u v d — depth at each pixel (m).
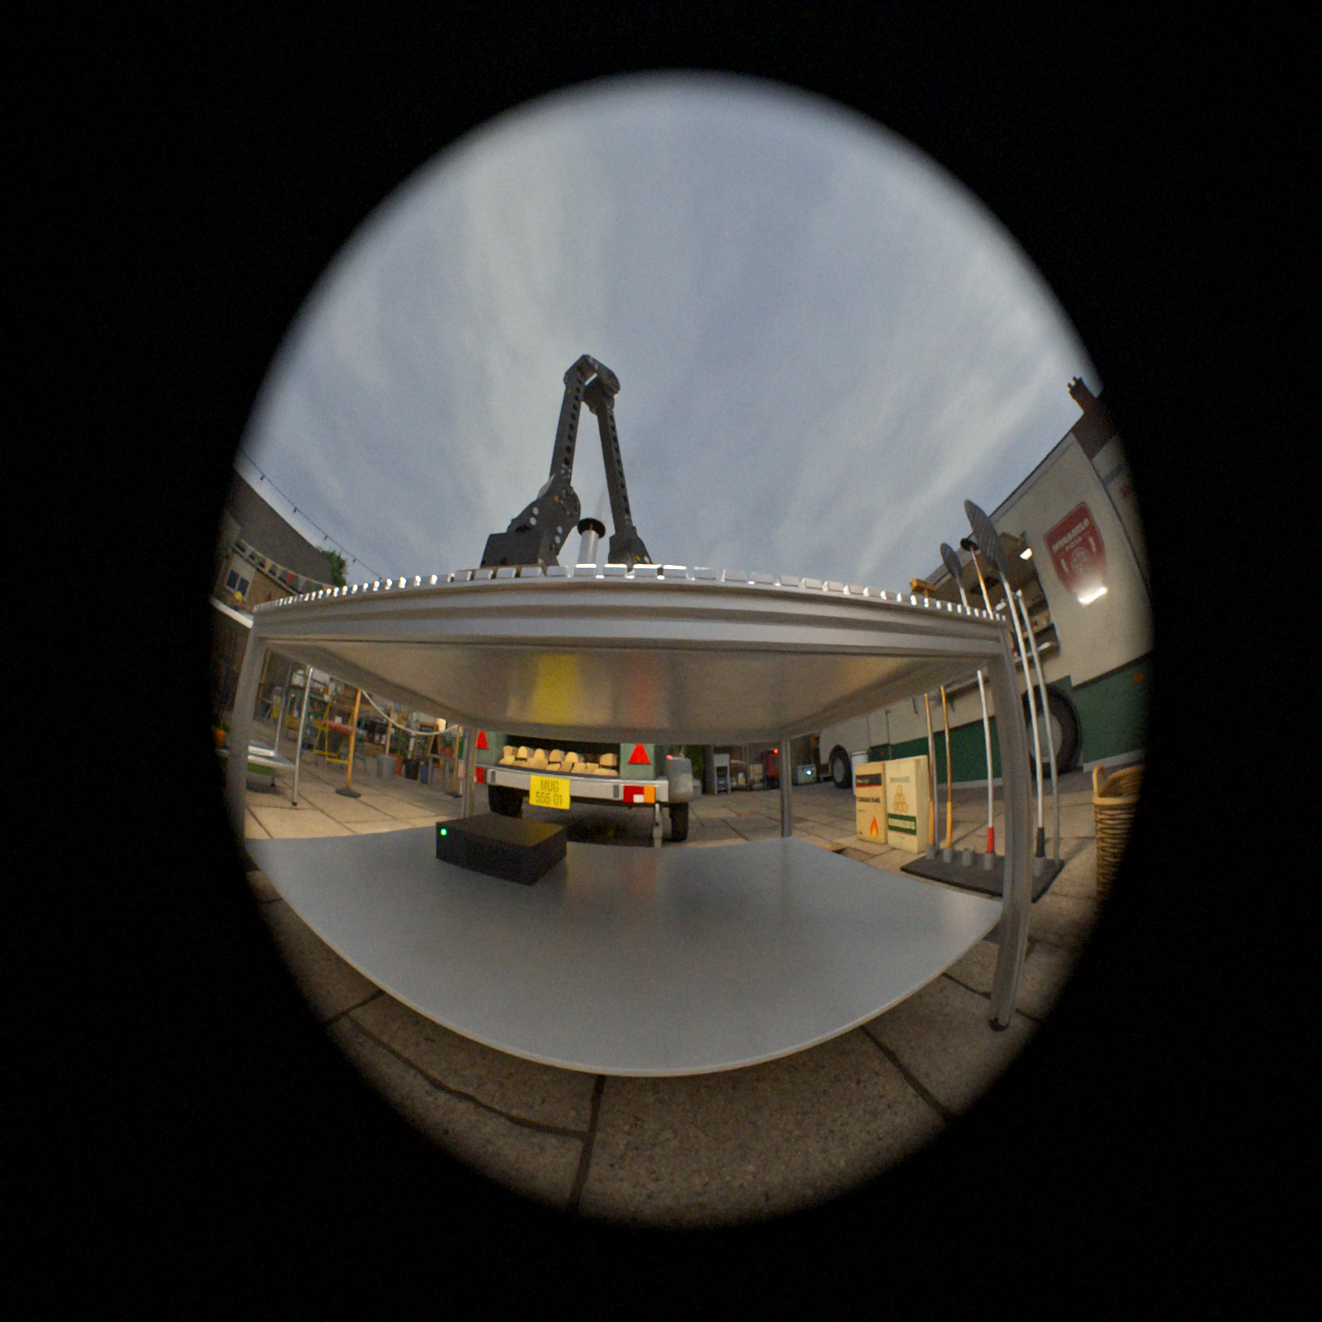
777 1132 0.179
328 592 0.264
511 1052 0.179
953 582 2.201
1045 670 1.339
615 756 1.911
